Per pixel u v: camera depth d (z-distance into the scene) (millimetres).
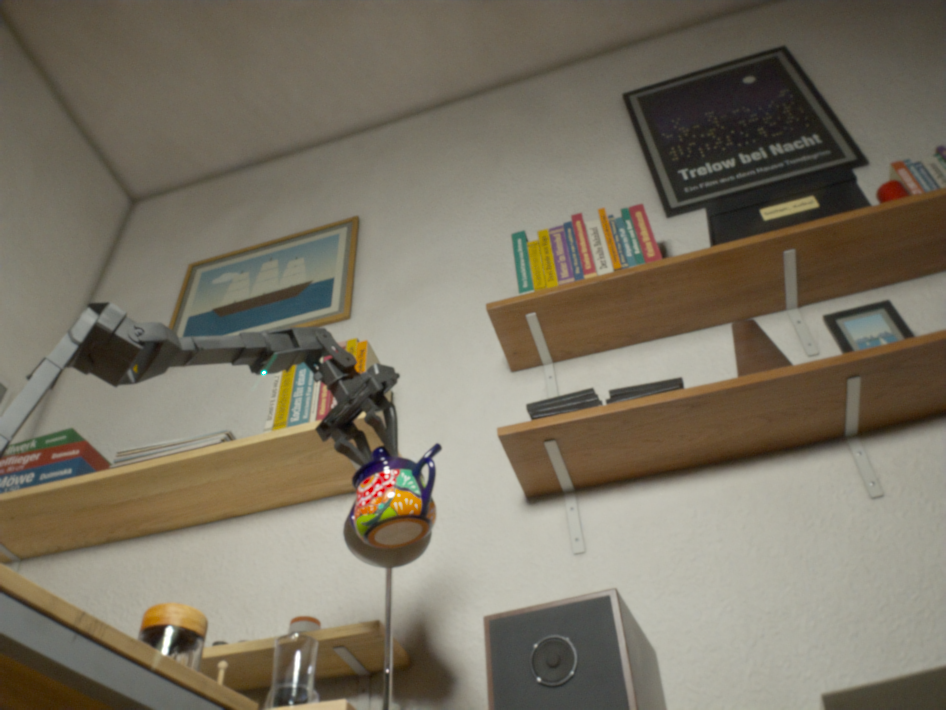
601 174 2283
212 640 1652
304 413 1729
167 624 966
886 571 1290
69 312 2645
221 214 2877
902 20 2306
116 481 1762
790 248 1614
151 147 3013
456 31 2697
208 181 3090
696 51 2555
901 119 2018
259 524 1822
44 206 2652
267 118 2925
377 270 2332
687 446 1504
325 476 1750
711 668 1289
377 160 2769
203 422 2129
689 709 1257
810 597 1309
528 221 2249
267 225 2718
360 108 2895
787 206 1661
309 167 2899
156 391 2291
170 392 2266
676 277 1669
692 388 1414
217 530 1853
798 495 1440
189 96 2867
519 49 2740
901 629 1216
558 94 2660
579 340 1799
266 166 3016
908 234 1587
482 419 1809
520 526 1590
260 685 1528
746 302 1717
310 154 2964
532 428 1472
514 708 990
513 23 2678
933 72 2100
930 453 1400
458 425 1821
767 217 1659
